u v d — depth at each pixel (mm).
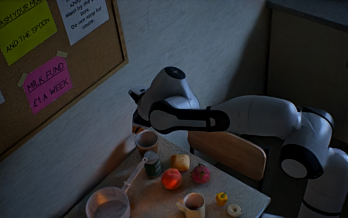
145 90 1498
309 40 2539
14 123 1434
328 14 2368
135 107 1944
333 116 2757
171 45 1972
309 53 2592
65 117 1627
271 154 2895
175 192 1859
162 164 1969
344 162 1193
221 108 1243
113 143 1922
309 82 2721
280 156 1173
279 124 1175
